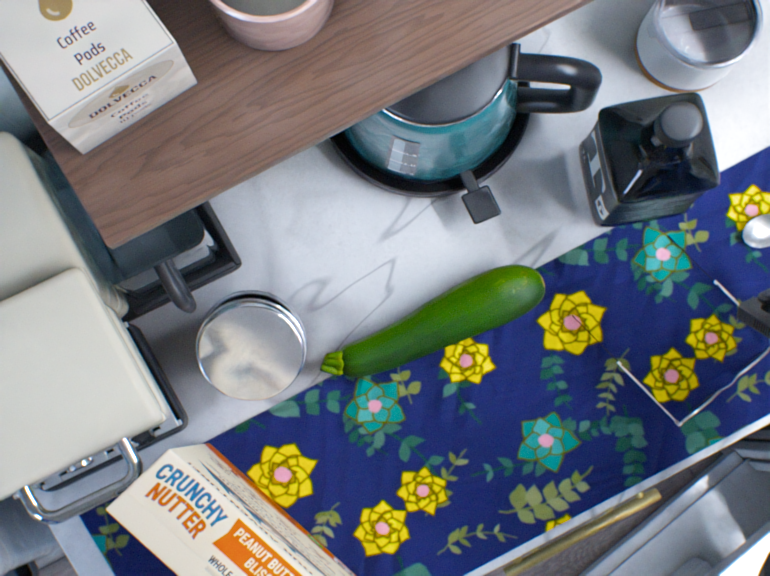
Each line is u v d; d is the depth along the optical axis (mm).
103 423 1308
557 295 1579
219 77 1128
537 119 1592
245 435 1567
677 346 1575
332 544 1560
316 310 1577
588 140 1524
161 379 1528
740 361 1575
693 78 1524
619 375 1573
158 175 1123
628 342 1575
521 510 1564
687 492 2324
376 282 1580
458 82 1368
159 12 1131
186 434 1568
